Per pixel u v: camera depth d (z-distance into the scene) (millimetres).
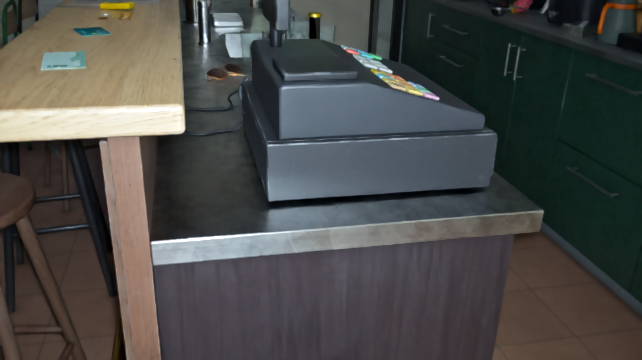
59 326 1627
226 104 1481
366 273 963
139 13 1411
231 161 1137
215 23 2500
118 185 806
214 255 879
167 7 1515
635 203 2170
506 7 3260
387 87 949
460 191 1038
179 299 907
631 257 2208
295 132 940
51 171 3342
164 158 1142
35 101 737
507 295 2344
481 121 1004
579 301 2320
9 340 1318
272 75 976
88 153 3606
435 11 3773
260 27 2532
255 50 1174
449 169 1013
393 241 938
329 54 1119
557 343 2083
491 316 1058
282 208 959
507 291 2369
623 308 2286
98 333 2066
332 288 960
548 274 2493
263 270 919
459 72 3495
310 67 955
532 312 2246
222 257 884
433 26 3817
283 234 890
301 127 939
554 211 2660
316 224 911
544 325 2175
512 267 2536
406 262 971
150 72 888
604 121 2304
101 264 2222
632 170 2175
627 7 2310
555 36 2549
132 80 843
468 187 1036
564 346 2069
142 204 824
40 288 2304
